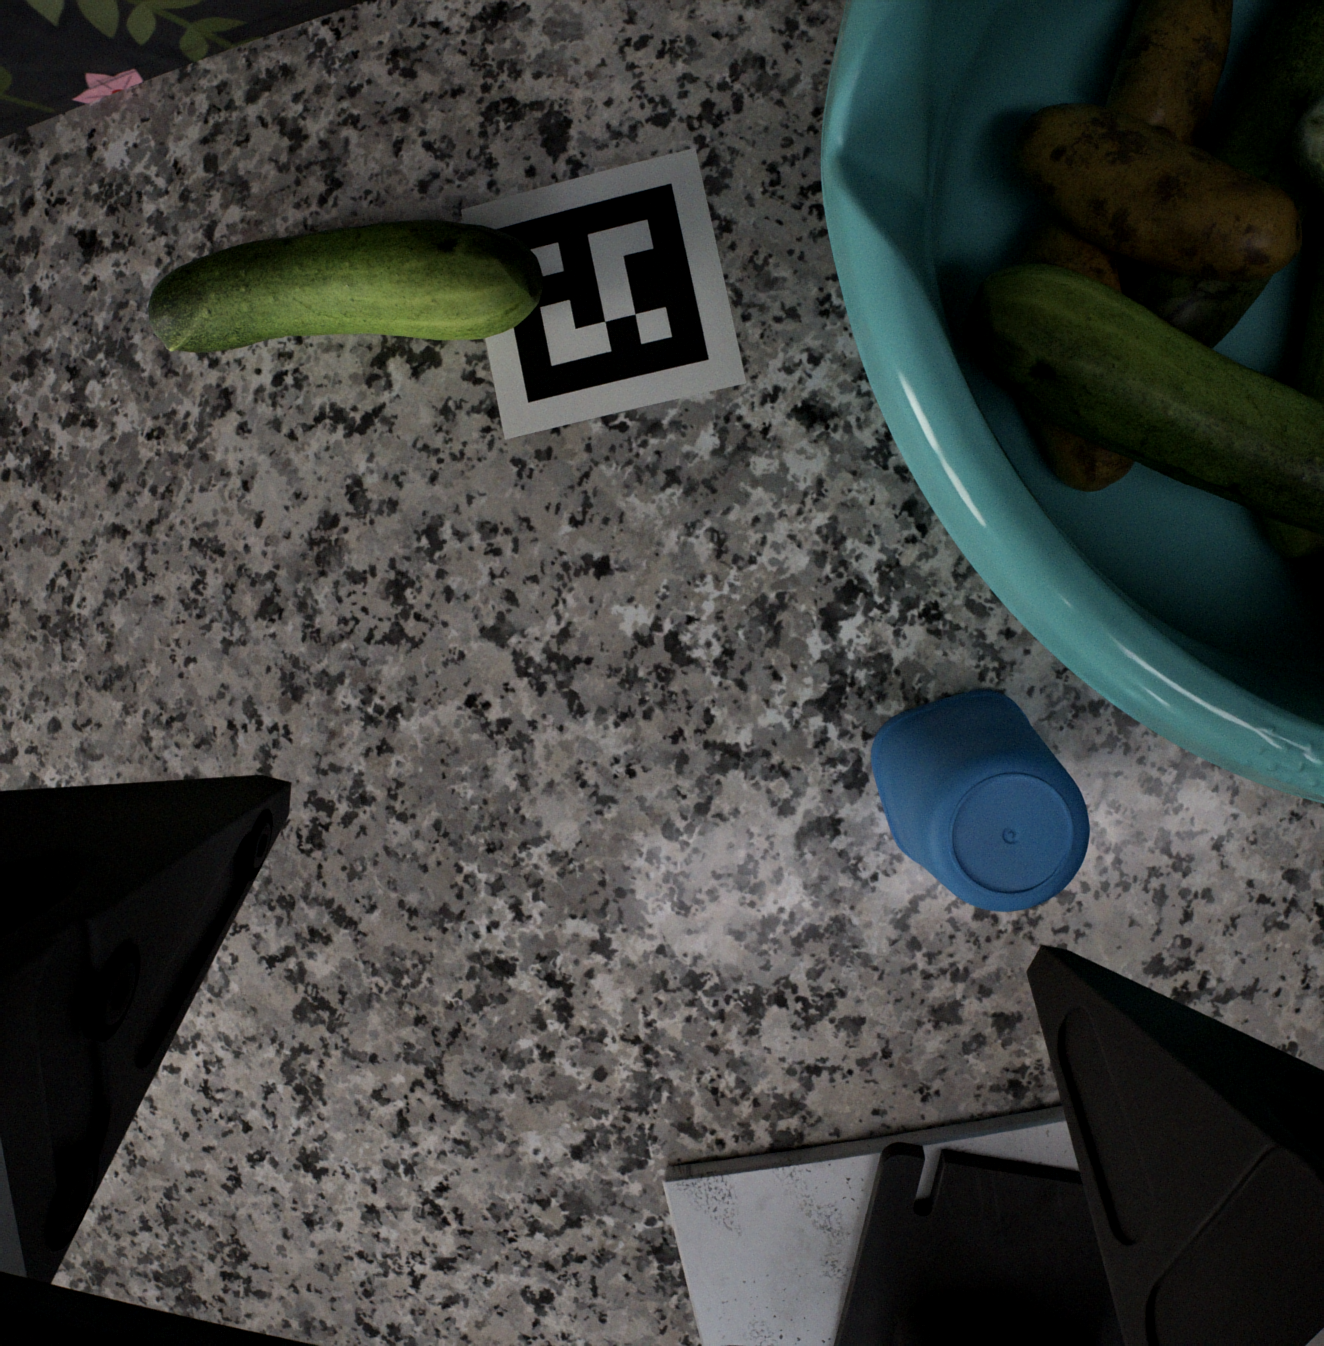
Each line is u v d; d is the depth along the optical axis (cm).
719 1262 40.1
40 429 42.4
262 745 42.1
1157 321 28.9
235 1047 43.3
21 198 41.8
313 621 41.4
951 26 27.0
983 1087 39.5
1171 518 36.8
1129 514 36.8
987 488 24.1
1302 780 23.9
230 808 10.3
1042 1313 37.6
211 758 42.4
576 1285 42.2
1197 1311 8.4
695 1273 40.2
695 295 38.6
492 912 41.3
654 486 39.3
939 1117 39.8
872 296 24.3
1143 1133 9.8
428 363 40.1
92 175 41.3
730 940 40.2
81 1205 7.5
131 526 42.1
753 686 39.4
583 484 39.7
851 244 24.5
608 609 39.9
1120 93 32.4
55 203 41.6
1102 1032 11.0
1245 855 37.6
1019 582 24.5
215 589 41.8
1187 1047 10.0
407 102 39.4
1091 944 38.6
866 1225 38.6
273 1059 43.1
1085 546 35.5
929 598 38.4
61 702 43.2
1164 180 29.4
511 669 40.5
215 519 41.6
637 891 40.6
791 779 39.5
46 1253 7.1
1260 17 34.5
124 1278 45.1
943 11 25.8
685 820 40.1
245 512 41.4
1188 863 37.9
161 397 41.6
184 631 42.1
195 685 42.3
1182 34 31.0
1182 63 31.2
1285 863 37.4
